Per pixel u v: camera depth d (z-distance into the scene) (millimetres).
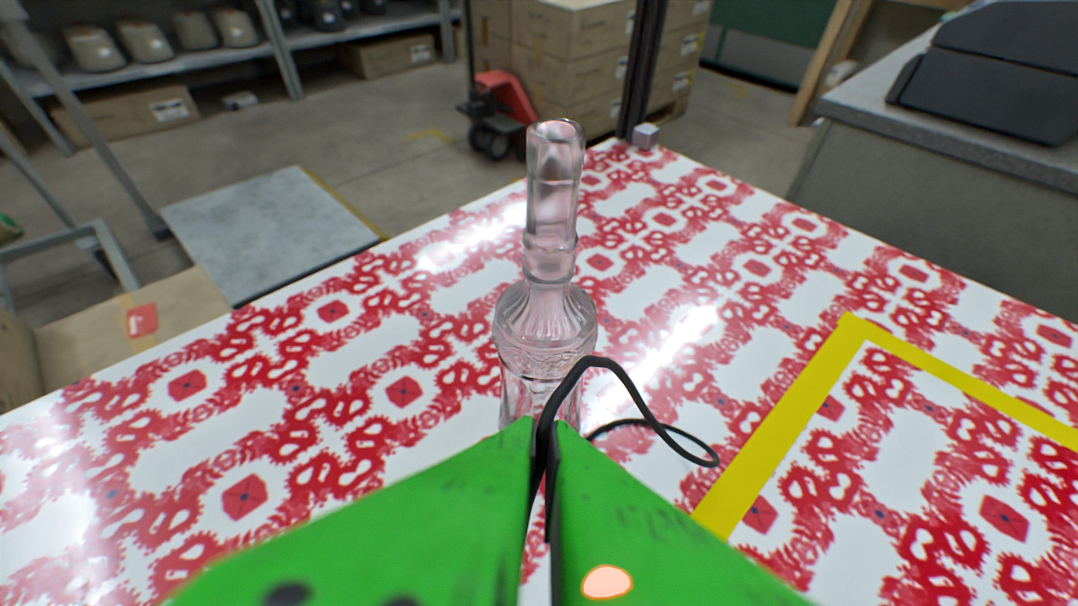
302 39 2801
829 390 374
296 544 54
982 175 747
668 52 2504
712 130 2844
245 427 332
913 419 357
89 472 305
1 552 270
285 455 318
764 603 55
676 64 2624
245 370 367
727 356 396
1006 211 747
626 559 61
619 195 576
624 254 491
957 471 328
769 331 418
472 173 2364
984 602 270
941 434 349
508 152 2467
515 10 2089
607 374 377
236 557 50
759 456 330
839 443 340
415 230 508
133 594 257
